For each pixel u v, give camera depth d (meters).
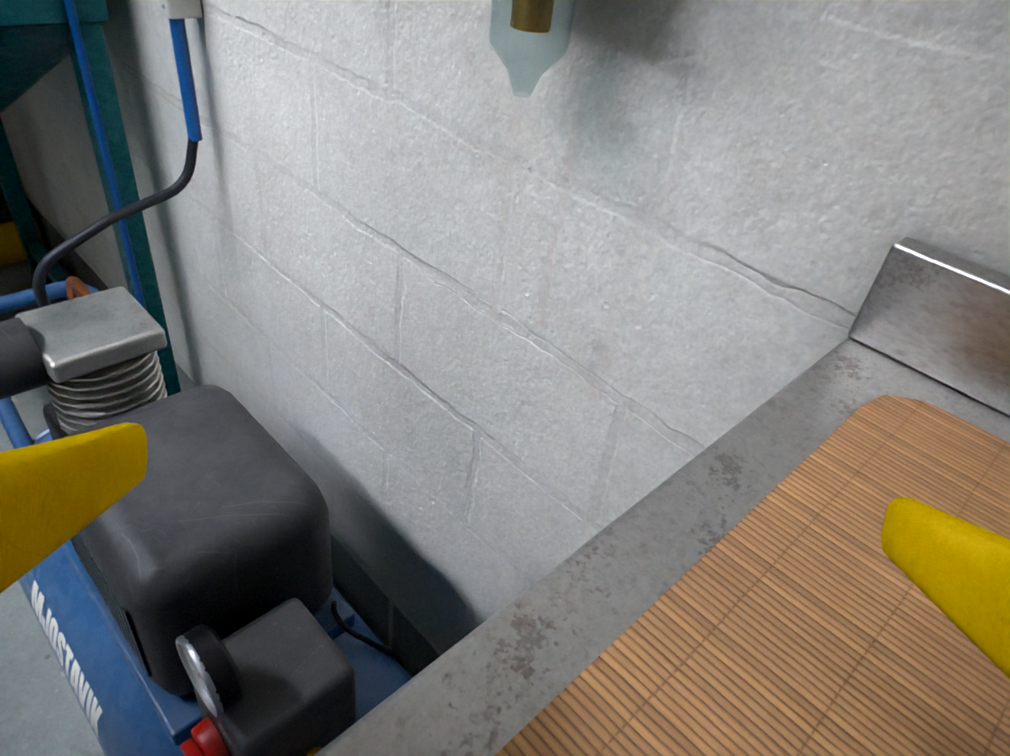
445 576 0.927
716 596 0.239
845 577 0.252
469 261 0.648
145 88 1.064
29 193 1.960
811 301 0.423
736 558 0.253
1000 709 0.217
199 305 1.251
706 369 0.498
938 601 0.087
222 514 0.605
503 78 0.537
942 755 0.203
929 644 0.233
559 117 0.511
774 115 0.399
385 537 1.025
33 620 1.143
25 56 0.966
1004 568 0.076
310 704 0.558
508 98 0.540
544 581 0.241
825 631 0.233
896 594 0.248
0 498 0.070
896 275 0.364
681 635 0.225
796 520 0.272
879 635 0.234
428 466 0.850
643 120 0.462
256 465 0.654
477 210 0.614
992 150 0.332
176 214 1.166
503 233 0.600
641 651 0.219
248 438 0.682
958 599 0.083
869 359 0.380
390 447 0.906
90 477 0.085
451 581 0.920
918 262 0.354
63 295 0.977
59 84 1.377
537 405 0.653
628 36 0.447
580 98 0.492
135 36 1.019
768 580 0.247
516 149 0.554
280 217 0.894
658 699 0.207
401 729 0.196
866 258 0.391
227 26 0.814
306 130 0.772
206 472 0.640
